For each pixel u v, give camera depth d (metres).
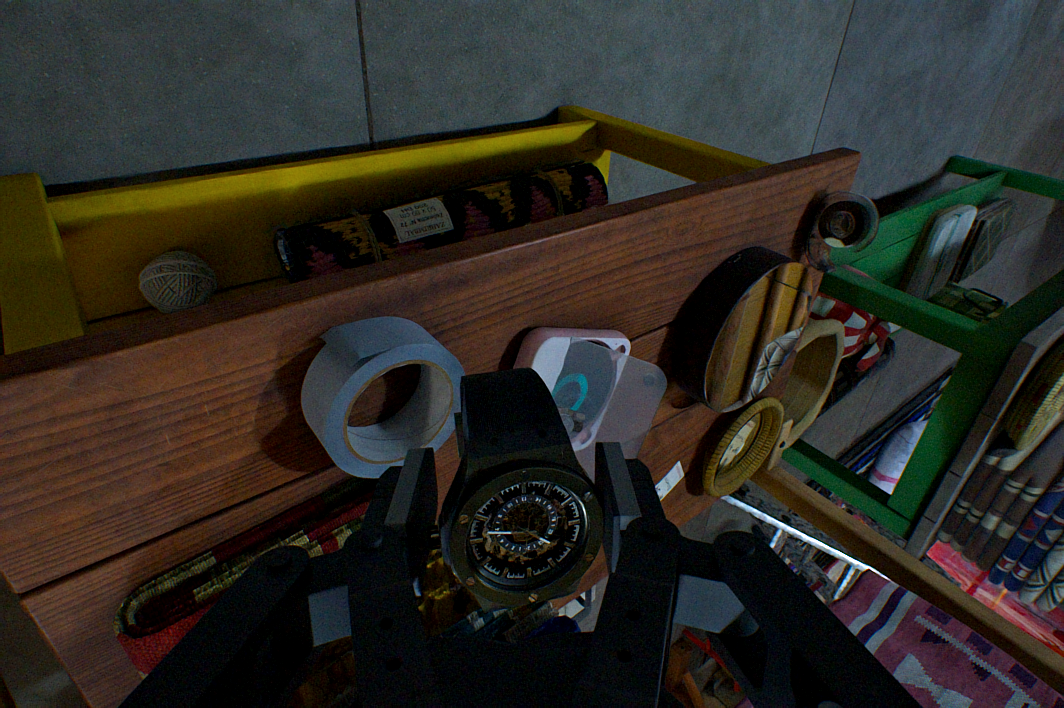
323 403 0.400
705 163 0.880
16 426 0.328
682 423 0.811
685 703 3.033
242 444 0.417
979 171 2.272
